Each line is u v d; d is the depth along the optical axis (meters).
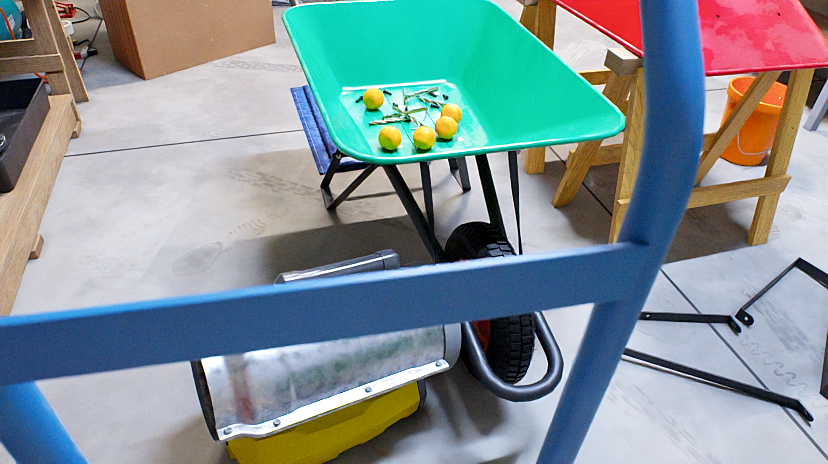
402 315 0.244
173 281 1.507
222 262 1.575
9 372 0.214
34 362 0.214
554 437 0.369
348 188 1.663
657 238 0.252
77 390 1.227
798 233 1.810
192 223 1.702
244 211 1.761
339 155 1.786
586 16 1.526
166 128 2.142
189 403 1.219
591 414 0.343
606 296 0.269
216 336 0.227
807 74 1.516
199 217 1.727
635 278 0.265
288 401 0.917
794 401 1.267
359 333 0.245
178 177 1.889
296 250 1.629
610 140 2.231
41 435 0.248
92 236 1.633
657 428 1.225
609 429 1.219
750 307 1.532
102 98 2.314
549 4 1.758
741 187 1.602
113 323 0.210
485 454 1.161
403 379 1.031
